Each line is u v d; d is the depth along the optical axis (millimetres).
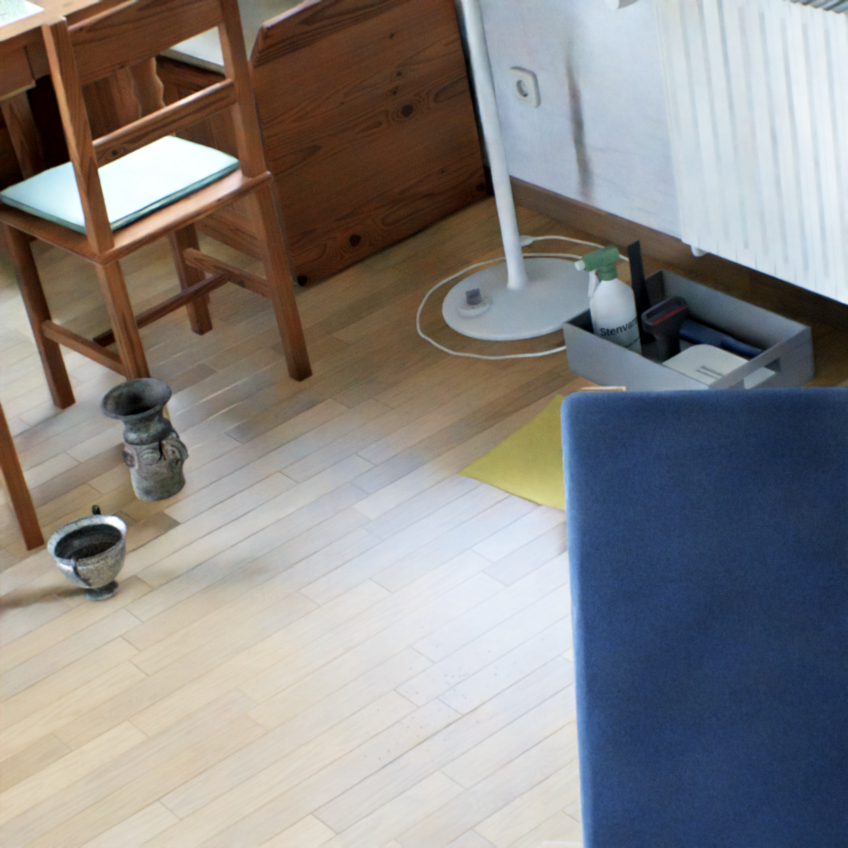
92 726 3566
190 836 3294
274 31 4515
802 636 2216
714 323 4268
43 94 5427
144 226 4088
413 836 3209
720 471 2212
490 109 4318
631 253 4226
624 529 2249
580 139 4666
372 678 3548
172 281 4911
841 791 2224
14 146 5184
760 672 2231
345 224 4784
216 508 4068
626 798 2290
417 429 4186
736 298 4181
